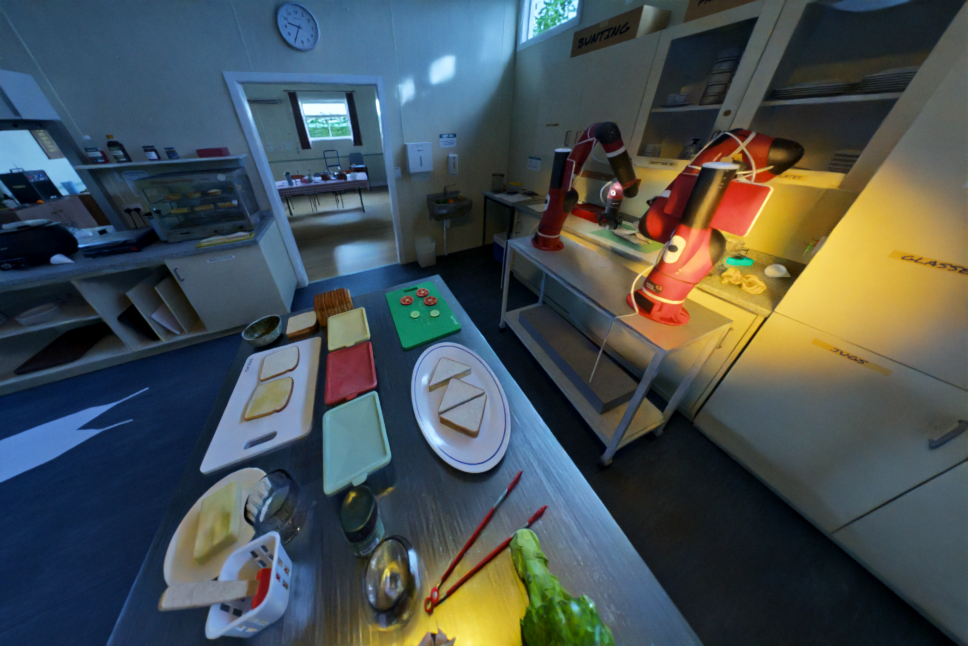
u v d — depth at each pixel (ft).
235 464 1.980
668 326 3.098
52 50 5.136
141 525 3.694
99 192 6.084
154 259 5.571
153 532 3.624
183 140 6.424
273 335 3.030
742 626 2.781
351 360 2.602
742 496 3.724
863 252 2.574
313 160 22.033
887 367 2.576
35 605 3.091
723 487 3.822
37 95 5.182
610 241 5.319
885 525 2.772
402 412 2.292
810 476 3.218
